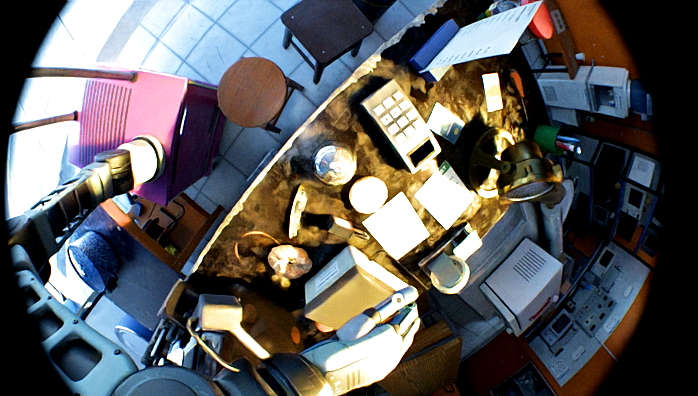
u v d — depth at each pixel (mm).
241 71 737
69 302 1448
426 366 855
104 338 74
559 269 558
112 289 663
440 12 300
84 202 279
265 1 942
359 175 406
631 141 714
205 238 1463
